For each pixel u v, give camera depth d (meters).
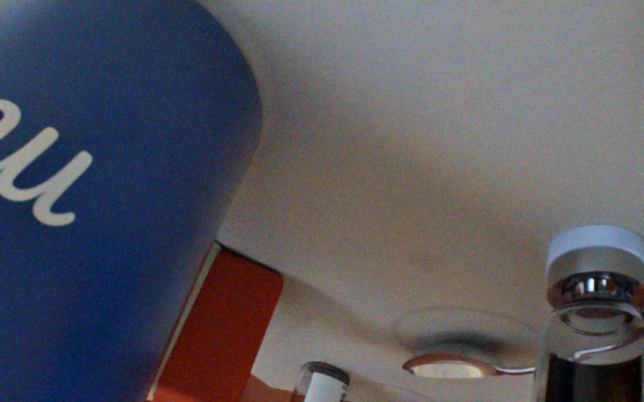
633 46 0.073
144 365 0.076
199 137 0.086
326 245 0.157
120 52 0.075
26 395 0.053
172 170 0.079
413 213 0.130
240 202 0.151
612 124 0.087
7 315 0.054
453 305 0.164
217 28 0.092
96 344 0.064
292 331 0.233
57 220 0.061
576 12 0.072
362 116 0.107
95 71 0.071
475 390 0.230
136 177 0.073
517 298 0.149
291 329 0.231
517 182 0.108
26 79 0.065
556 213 0.112
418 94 0.097
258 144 0.118
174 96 0.081
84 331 0.062
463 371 0.194
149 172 0.075
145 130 0.075
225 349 0.160
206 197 0.089
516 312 0.156
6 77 0.064
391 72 0.095
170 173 0.079
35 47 0.068
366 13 0.086
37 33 0.070
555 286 0.114
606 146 0.092
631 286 0.104
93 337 0.064
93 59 0.072
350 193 0.131
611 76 0.079
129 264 0.070
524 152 0.100
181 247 0.083
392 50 0.091
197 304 0.164
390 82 0.097
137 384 0.075
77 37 0.072
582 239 0.110
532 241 0.124
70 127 0.066
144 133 0.075
